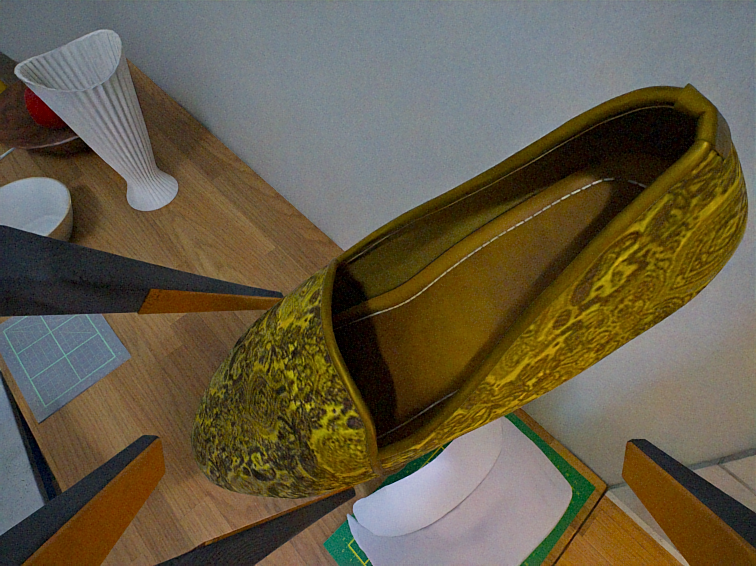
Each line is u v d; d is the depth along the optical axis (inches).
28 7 32.55
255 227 27.42
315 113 19.20
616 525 18.76
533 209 6.40
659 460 3.45
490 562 12.91
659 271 4.35
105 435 20.66
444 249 7.30
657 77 8.35
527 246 6.38
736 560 2.57
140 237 26.97
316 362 5.84
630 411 15.37
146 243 26.73
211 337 23.42
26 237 5.84
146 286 6.76
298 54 17.32
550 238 6.19
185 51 26.35
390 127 15.78
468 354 6.77
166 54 29.34
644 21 7.94
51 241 6.07
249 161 30.00
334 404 5.74
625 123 4.95
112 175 29.82
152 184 27.37
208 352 22.96
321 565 17.96
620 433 16.66
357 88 15.81
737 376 11.10
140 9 27.77
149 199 27.71
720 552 2.70
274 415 6.83
